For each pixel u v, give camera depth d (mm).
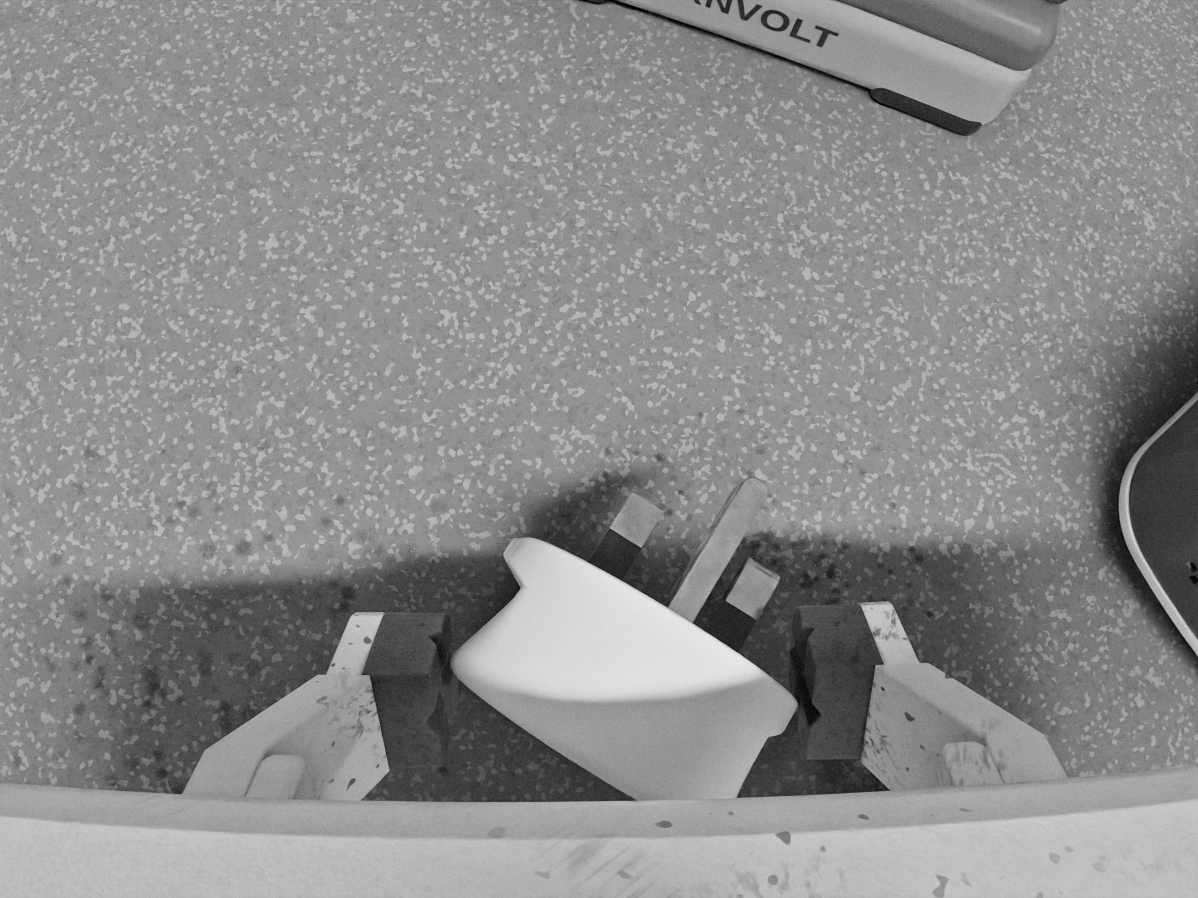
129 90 178
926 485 175
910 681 117
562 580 121
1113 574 175
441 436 169
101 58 179
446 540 165
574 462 170
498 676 119
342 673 122
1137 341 186
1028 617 172
